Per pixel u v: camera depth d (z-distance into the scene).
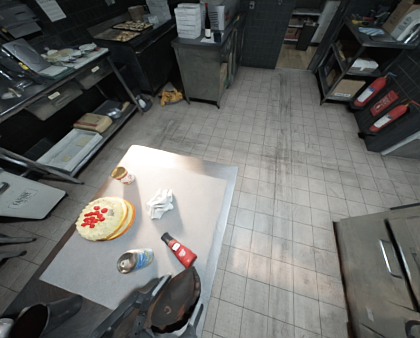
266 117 2.277
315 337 0.996
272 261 1.238
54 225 1.417
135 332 0.158
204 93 2.216
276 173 1.716
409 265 0.754
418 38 1.559
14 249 1.306
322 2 3.409
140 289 0.466
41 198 1.314
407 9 1.606
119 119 1.985
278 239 1.330
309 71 3.093
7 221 1.443
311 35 3.387
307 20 3.353
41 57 1.247
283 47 3.836
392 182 1.637
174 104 2.489
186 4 1.665
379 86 1.823
